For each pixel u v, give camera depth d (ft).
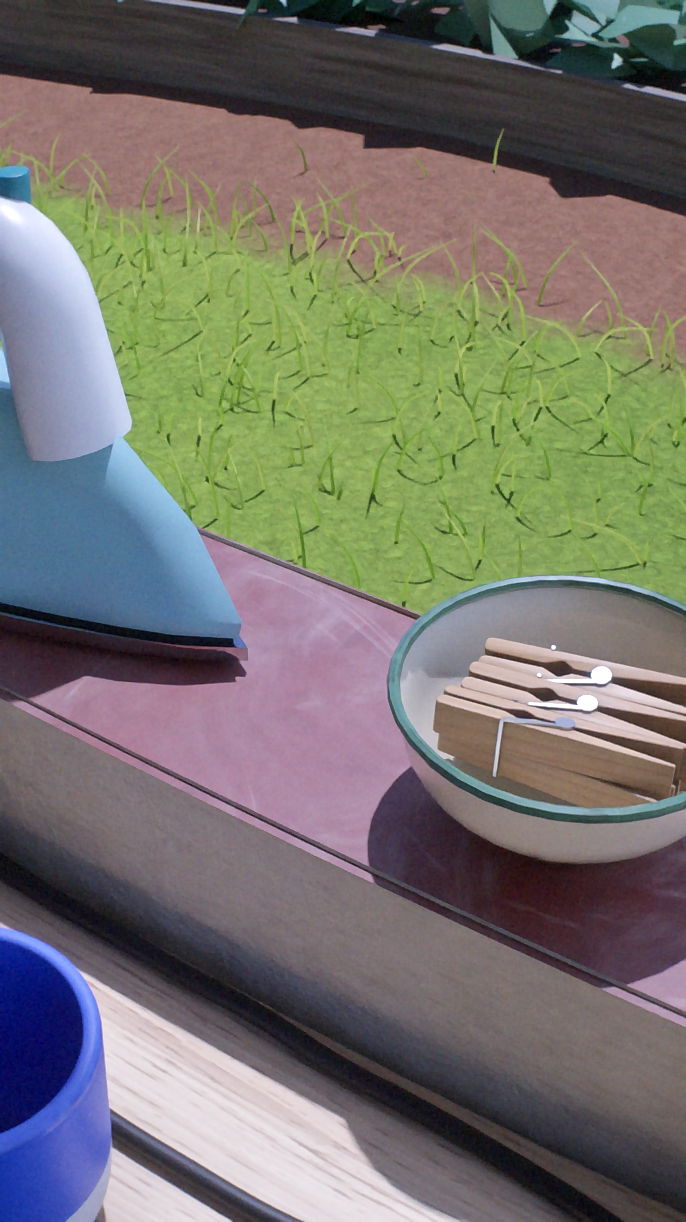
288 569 1.963
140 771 1.687
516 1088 1.566
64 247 1.697
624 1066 1.460
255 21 12.301
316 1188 1.503
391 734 1.710
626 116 10.878
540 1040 1.512
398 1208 1.483
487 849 1.566
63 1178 1.311
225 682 1.783
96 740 1.700
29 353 1.696
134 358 8.440
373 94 12.002
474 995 1.537
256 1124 1.568
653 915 1.488
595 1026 1.458
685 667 1.646
